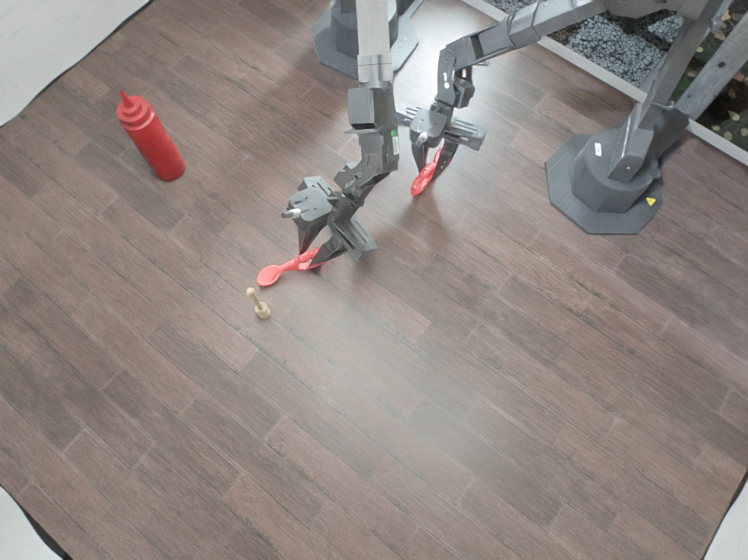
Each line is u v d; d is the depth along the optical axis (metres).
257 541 0.757
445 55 0.787
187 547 0.753
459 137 0.866
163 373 0.839
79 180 0.958
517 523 0.769
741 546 0.698
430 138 0.775
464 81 0.824
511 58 1.064
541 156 0.984
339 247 0.803
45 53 0.991
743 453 0.804
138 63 1.052
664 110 0.958
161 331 0.863
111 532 0.758
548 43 1.083
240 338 0.860
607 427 0.817
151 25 1.087
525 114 1.017
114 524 0.762
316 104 1.020
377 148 0.720
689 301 0.889
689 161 0.985
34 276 0.893
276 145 0.987
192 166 0.970
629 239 0.928
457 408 0.825
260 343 0.857
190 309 0.876
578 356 0.855
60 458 0.792
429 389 0.835
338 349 0.855
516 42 0.715
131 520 0.764
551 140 0.997
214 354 0.850
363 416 0.819
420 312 0.878
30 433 0.804
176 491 0.779
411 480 0.788
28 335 0.858
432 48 1.070
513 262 0.910
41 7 0.929
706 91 1.698
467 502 0.778
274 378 0.838
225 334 0.862
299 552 0.753
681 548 0.758
